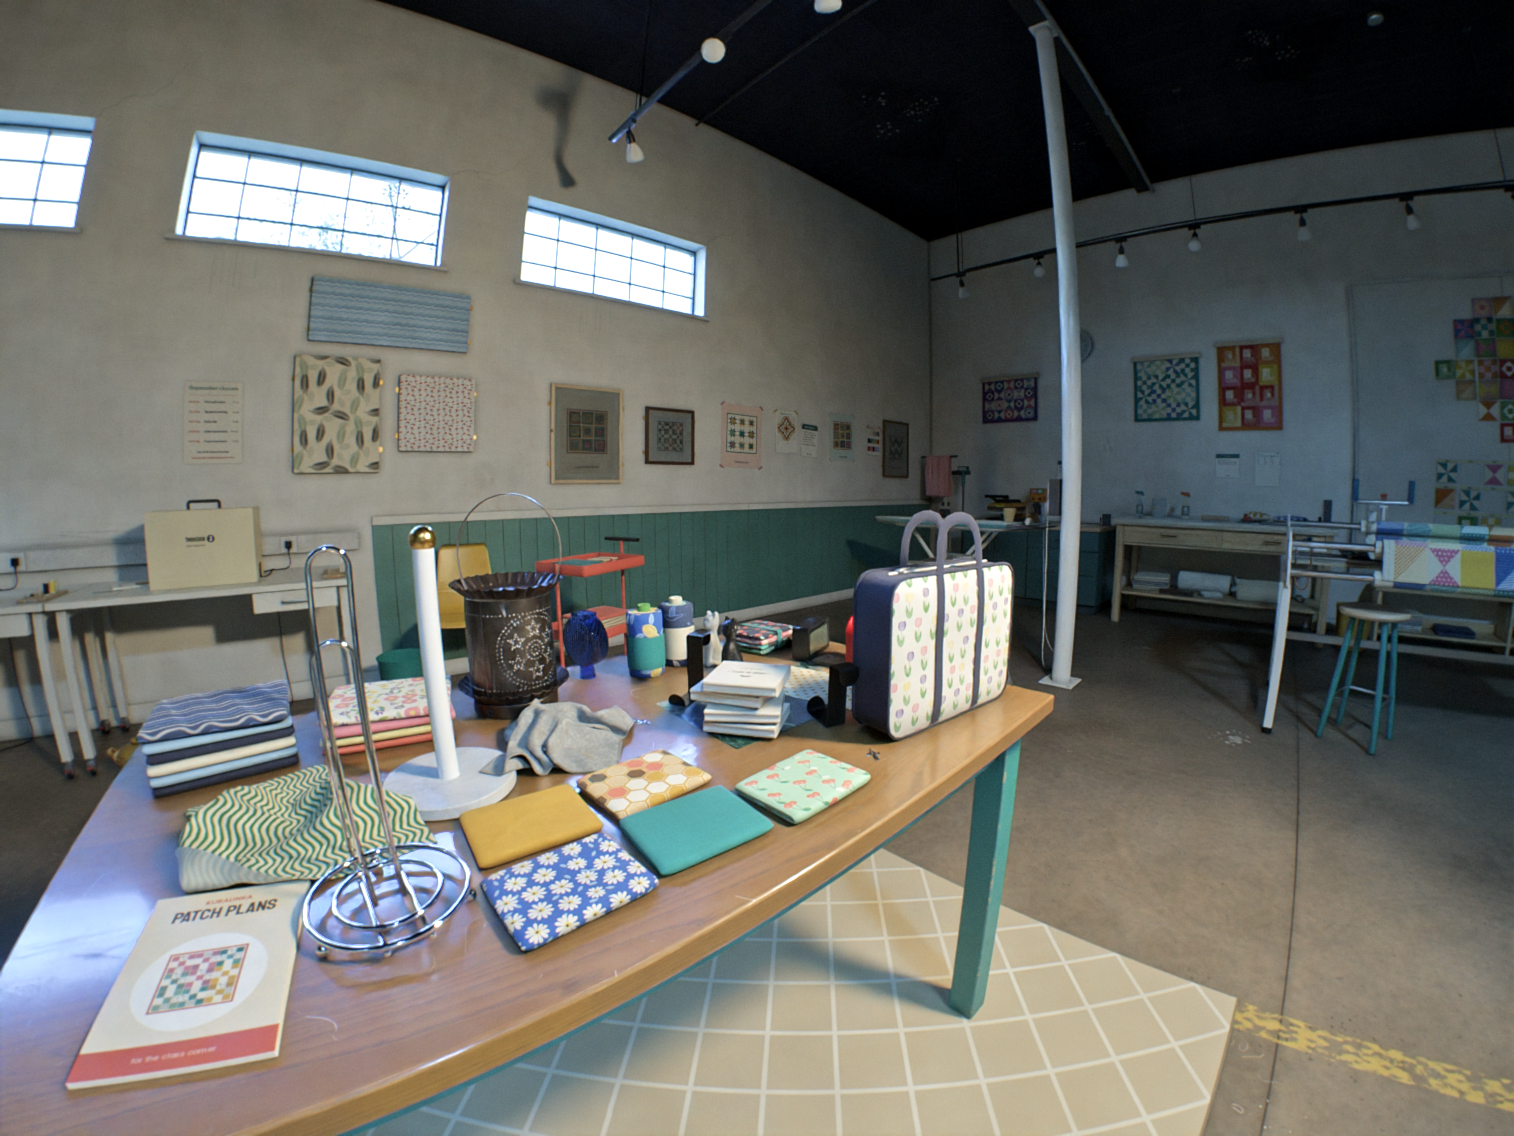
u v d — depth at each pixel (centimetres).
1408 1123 49.5
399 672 232.7
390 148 247.8
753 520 469.8
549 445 342.2
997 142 420.8
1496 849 107.4
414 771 58.6
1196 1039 81.6
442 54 256.1
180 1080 16.9
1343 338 358.1
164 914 28.0
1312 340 376.1
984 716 86.3
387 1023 26.6
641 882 44.6
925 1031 94.1
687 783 63.3
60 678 150.9
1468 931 84.3
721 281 430.0
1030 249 551.0
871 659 79.1
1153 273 465.7
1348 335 355.0
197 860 32.7
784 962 114.8
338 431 248.5
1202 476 452.9
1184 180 431.8
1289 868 127.9
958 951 98.1
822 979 109.6
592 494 366.5
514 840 48.6
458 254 287.2
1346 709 230.1
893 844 164.2
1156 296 466.6
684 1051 88.4
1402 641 330.0
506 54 284.1
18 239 122.0
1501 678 231.9
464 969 33.0
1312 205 269.6
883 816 58.8
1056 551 492.9
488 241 299.1
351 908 36.4
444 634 298.5
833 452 537.4
